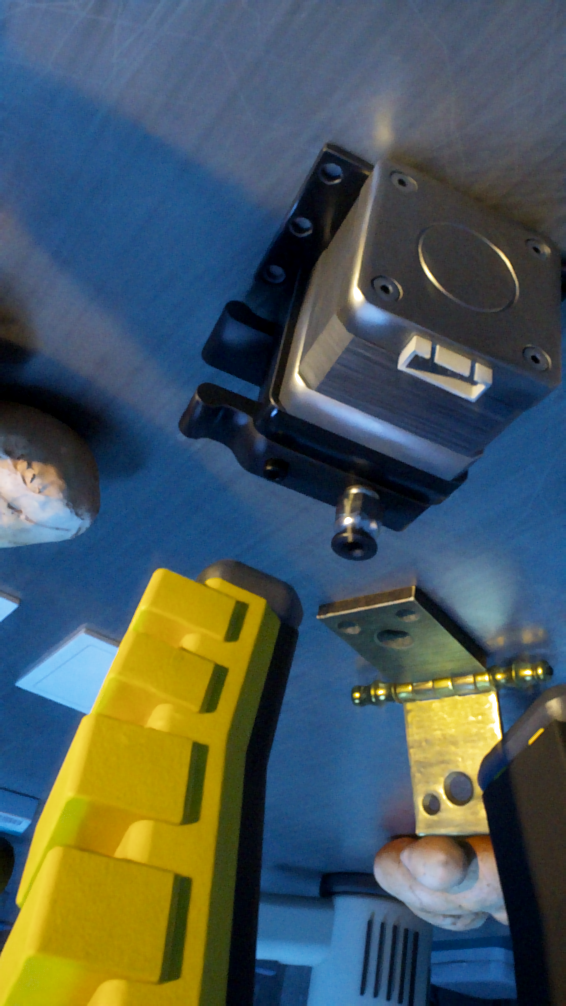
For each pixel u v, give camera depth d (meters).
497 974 2.583
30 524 0.251
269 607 0.109
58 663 0.411
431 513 0.274
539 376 0.162
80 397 0.259
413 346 0.156
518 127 0.171
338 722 0.417
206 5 0.163
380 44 0.163
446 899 0.497
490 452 0.247
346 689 0.387
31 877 0.090
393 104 0.172
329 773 0.475
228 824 0.085
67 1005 0.075
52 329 0.238
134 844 0.081
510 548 0.282
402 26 0.160
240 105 0.177
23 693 0.458
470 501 0.266
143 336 0.234
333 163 0.181
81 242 0.212
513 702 0.369
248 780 0.091
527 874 0.112
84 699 0.442
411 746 0.354
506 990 2.673
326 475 0.194
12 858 0.703
